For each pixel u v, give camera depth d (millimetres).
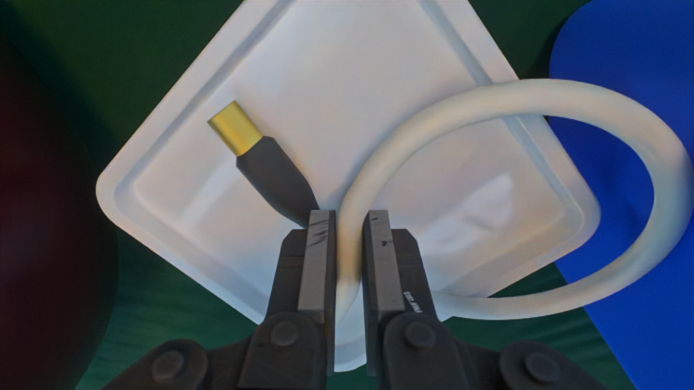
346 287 105
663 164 77
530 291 223
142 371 60
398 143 80
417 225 123
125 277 229
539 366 58
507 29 151
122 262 223
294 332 64
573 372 59
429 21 93
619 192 115
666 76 90
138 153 106
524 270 123
